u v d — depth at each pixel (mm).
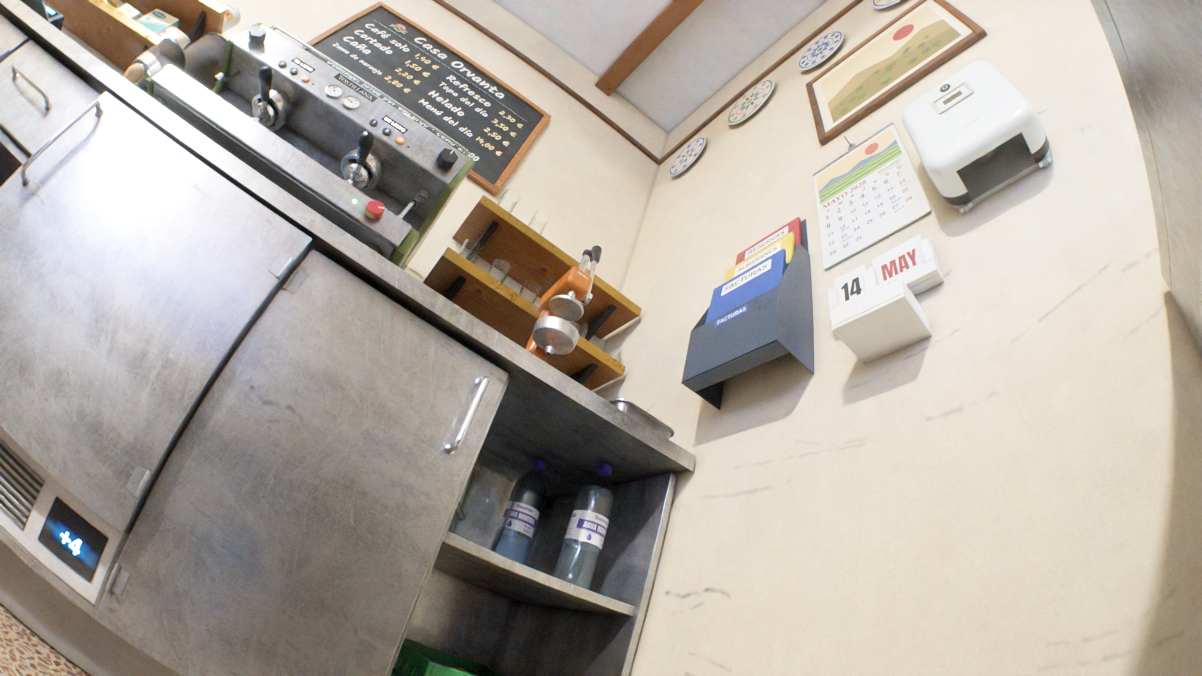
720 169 1933
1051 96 633
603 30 2485
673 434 1178
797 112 1619
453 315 887
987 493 509
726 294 1203
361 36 1800
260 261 713
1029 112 577
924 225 862
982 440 557
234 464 606
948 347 690
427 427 811
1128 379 371
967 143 689
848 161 1194
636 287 1979
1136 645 206
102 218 553
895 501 638
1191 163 165
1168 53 126
